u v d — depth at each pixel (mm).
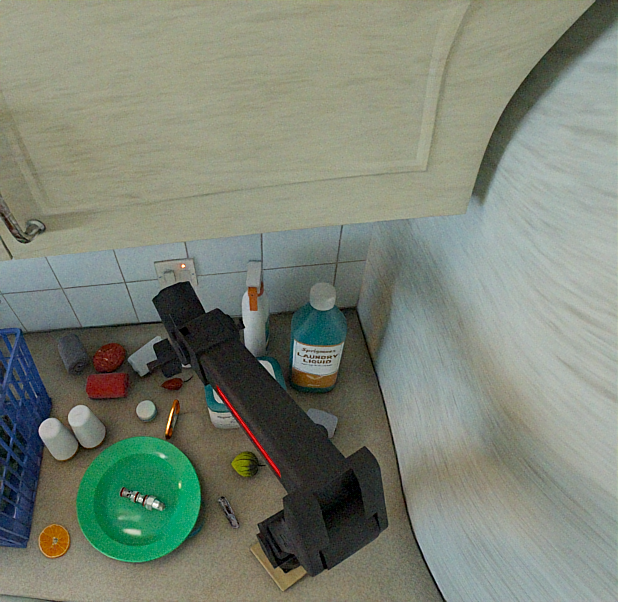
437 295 563
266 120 359
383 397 837
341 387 869
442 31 290
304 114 352
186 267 920
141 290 996
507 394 398
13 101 360
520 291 367
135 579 694
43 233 468
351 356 912
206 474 805
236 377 455
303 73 327
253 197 419
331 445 369
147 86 344
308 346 759
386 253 763
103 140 381
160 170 400
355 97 337
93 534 736
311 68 324
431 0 278
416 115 343
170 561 708
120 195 424
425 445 612
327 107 346
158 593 670
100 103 356
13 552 758
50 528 780
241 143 375
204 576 678
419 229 606
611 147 301
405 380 708
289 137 369
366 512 348
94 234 465
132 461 836
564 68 327
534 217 344
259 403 423
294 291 969
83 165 400
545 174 333
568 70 325
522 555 438
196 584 671
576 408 339
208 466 814
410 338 678
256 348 918
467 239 461
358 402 840
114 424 912
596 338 316
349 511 364
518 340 376
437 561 592
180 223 447
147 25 309
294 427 393
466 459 482
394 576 618
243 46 316
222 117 359
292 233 848
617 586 376
